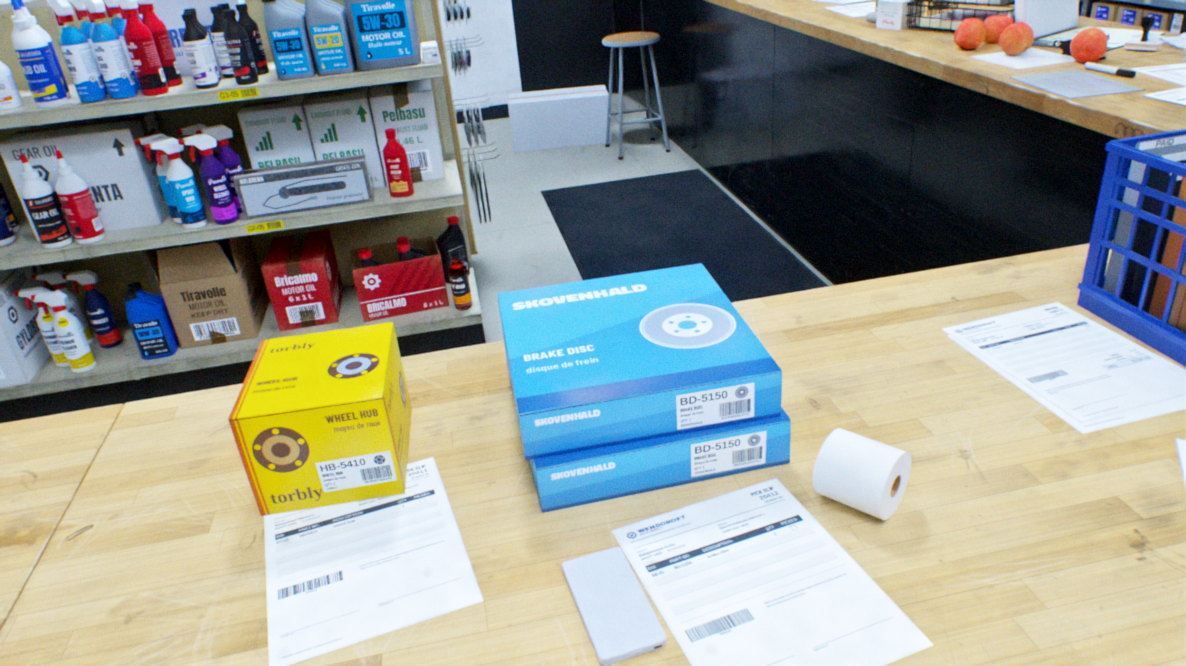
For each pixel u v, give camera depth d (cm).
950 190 241.3
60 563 99.1
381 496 105.1
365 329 115.0
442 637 84.7
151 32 245.6
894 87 261.6
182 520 104.5
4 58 266.0
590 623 83.5
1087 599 82.6
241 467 113.5
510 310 119.5
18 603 93.8
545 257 376.4
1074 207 194.2
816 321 137.1
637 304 118.0
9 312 268.1
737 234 380.5
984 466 101.6
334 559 96.0
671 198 429.9
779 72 346.0
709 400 99.6
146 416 127.1
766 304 143.8
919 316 135.9
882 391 117.6
